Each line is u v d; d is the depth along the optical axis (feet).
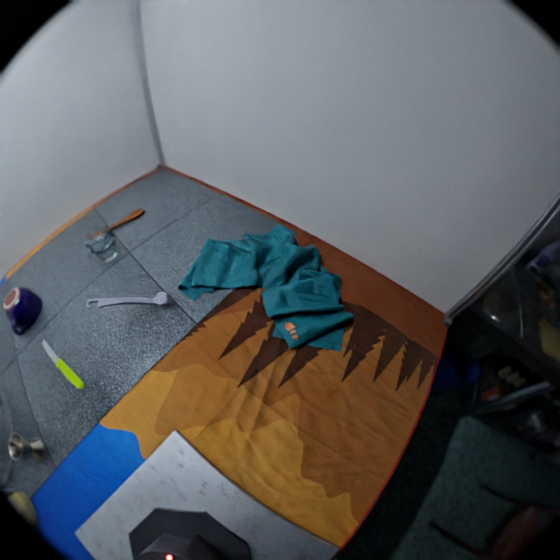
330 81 1.026
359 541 2.096
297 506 0.809
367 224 1.610
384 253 1.679
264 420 1.100
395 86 0.851
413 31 0.570
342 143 1.295
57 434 0.762
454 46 0.516
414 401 1.193
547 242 2.039
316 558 0.585
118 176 2.361
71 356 1.110
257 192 2.118
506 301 2.263
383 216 1.479
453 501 2.363
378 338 1.462
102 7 0.678
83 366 1.093
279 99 1.296
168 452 0.879
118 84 1.561
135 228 1.954
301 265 1.758
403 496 2.592
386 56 0.750
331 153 1.394
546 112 0.424
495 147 0.730
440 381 3.530
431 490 2.595
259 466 0.938
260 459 0.963
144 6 0.941
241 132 1.702
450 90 0.695
